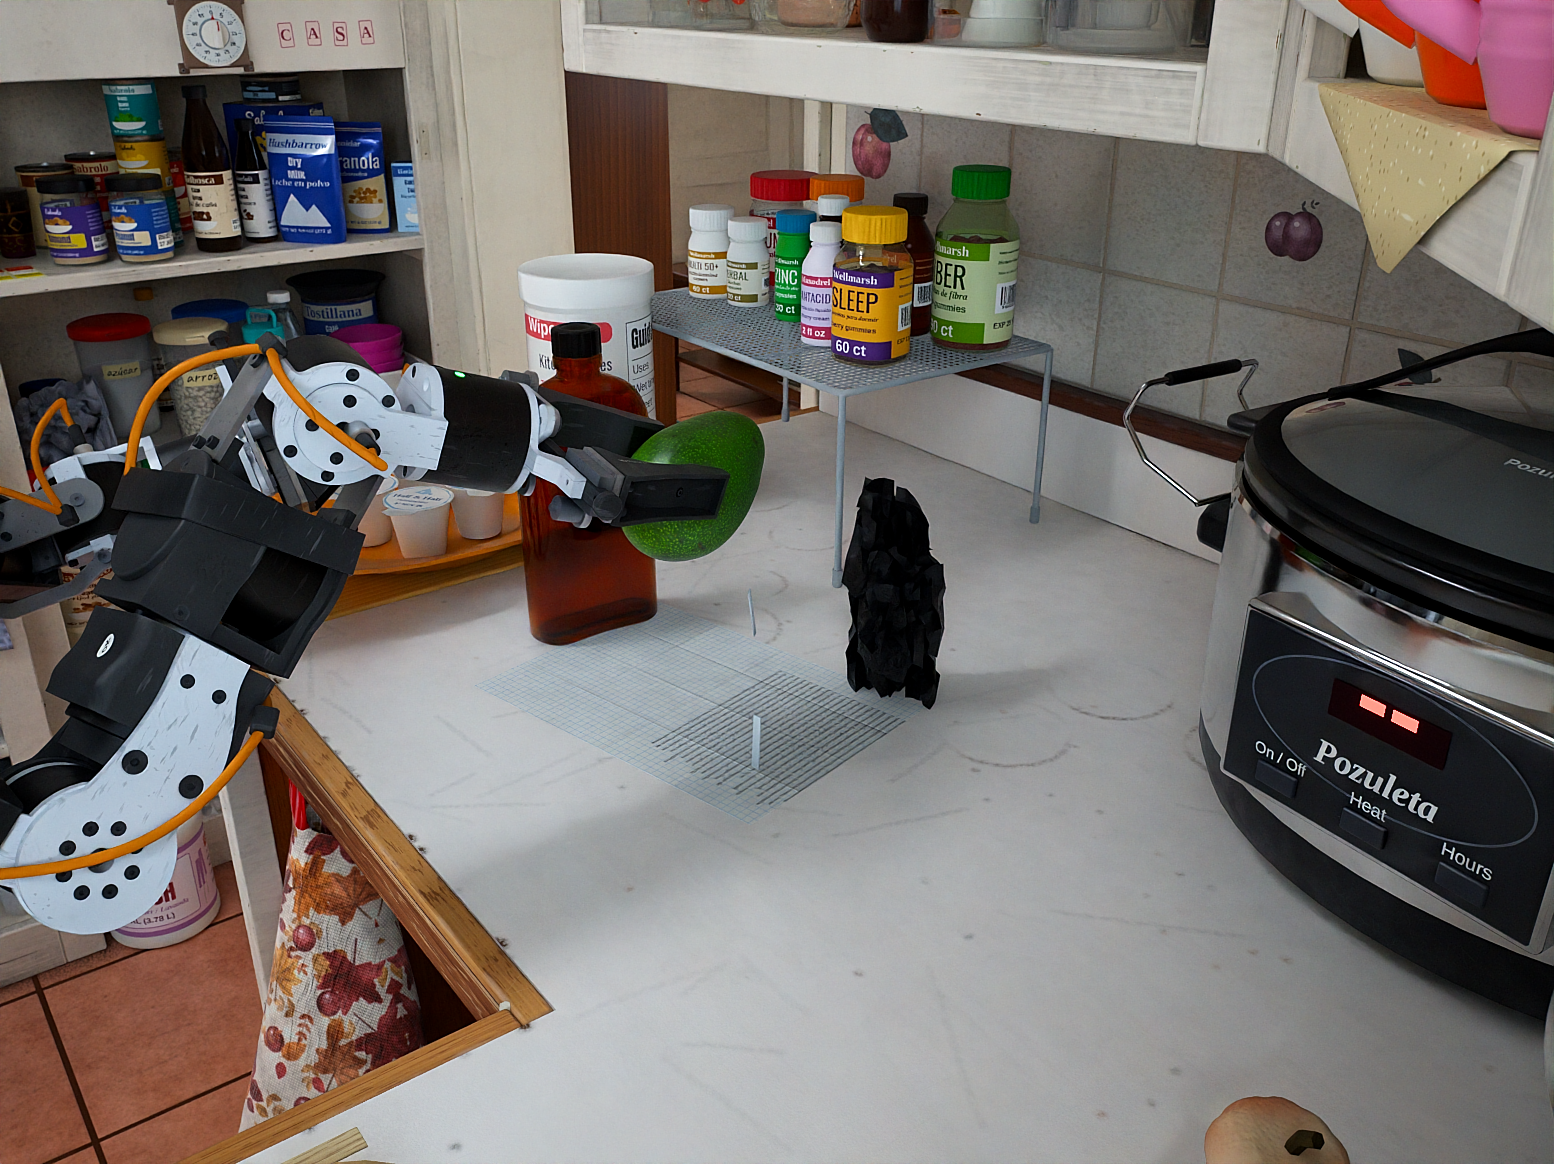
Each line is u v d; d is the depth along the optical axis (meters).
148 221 1.804
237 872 1.154
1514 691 0.525
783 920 0.651
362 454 0.557
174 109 2.120
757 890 0.672
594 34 1.047
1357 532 0.582
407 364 2.114
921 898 0.667
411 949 1.289
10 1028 1.845
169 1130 1.685
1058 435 1.145
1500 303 0.845
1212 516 0.772
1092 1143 0.528
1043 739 0.806
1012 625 0.947
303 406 0.558
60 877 0.515
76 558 0.823
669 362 2.516
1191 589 1.004
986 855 0.700
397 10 1.900
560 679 0.870
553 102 2.010
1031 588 1.004
